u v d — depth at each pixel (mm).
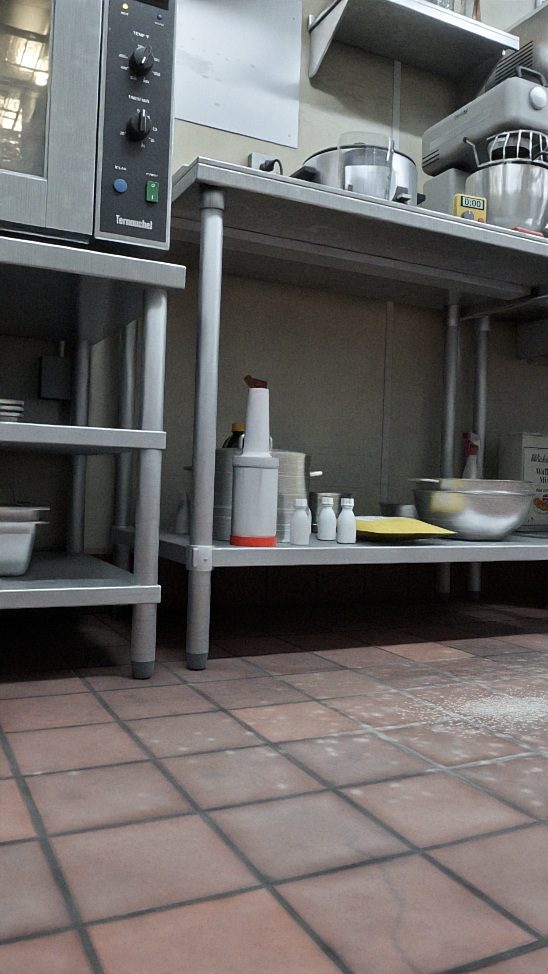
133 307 1438
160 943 556
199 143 1996
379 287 2104
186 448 1995
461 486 1744
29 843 702
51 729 1023
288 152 2112
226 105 2024
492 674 1415
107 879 644
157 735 1015
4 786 829
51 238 1260
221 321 2032
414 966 539
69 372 1814
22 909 593
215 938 565
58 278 1243
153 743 984
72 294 1350
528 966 542
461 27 2043
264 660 1468
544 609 2219
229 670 1380
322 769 914
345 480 2212
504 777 906
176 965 531
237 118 2039
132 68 1267
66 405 1856
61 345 1821
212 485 1374
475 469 2153
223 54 2018
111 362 1903
